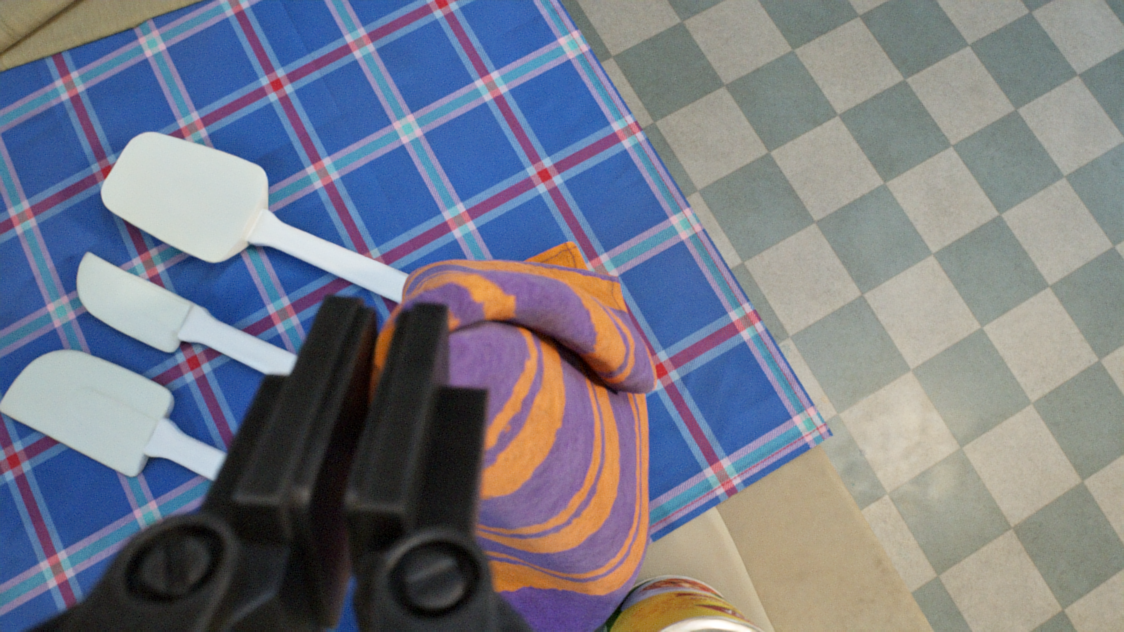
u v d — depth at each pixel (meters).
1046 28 1.389
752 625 0.255
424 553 0.073
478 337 0.130
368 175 0.394
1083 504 1.217
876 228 1.311
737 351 0.375
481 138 0.398
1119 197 1.323
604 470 0.234
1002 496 1.220
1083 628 1.179
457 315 0.117
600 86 0.404
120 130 0.399
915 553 1.203
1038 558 1.200
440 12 0.412
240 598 0.070
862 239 1.307
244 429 0.088
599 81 0.404
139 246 0.386
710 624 0.257
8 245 0.386
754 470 0.364
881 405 1.250
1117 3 1.401
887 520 1.213
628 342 0.223
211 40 0.409
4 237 0.387
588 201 0.391
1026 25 1.390
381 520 0.073
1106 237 1.308
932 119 1.352
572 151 0.396
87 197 0.391
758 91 1.362
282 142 0.397
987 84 1.366
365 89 0.403
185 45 0.409
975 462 1.231
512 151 0.396
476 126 0.399
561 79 0.404
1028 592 1.190
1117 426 1.242
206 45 0.409
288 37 0.410
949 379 1.258
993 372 1.260
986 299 1.285
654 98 1.359
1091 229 1.311
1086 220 1.314
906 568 1.198
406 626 0.065
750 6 1.396
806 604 0.353
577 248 0.383
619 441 0.263
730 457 0.365
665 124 1.349
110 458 0.358
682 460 0.365
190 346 0.376
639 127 0.399
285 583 0.075
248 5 0.414
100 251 0.386
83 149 0.397
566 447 0.194
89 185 0.393
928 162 1.335
